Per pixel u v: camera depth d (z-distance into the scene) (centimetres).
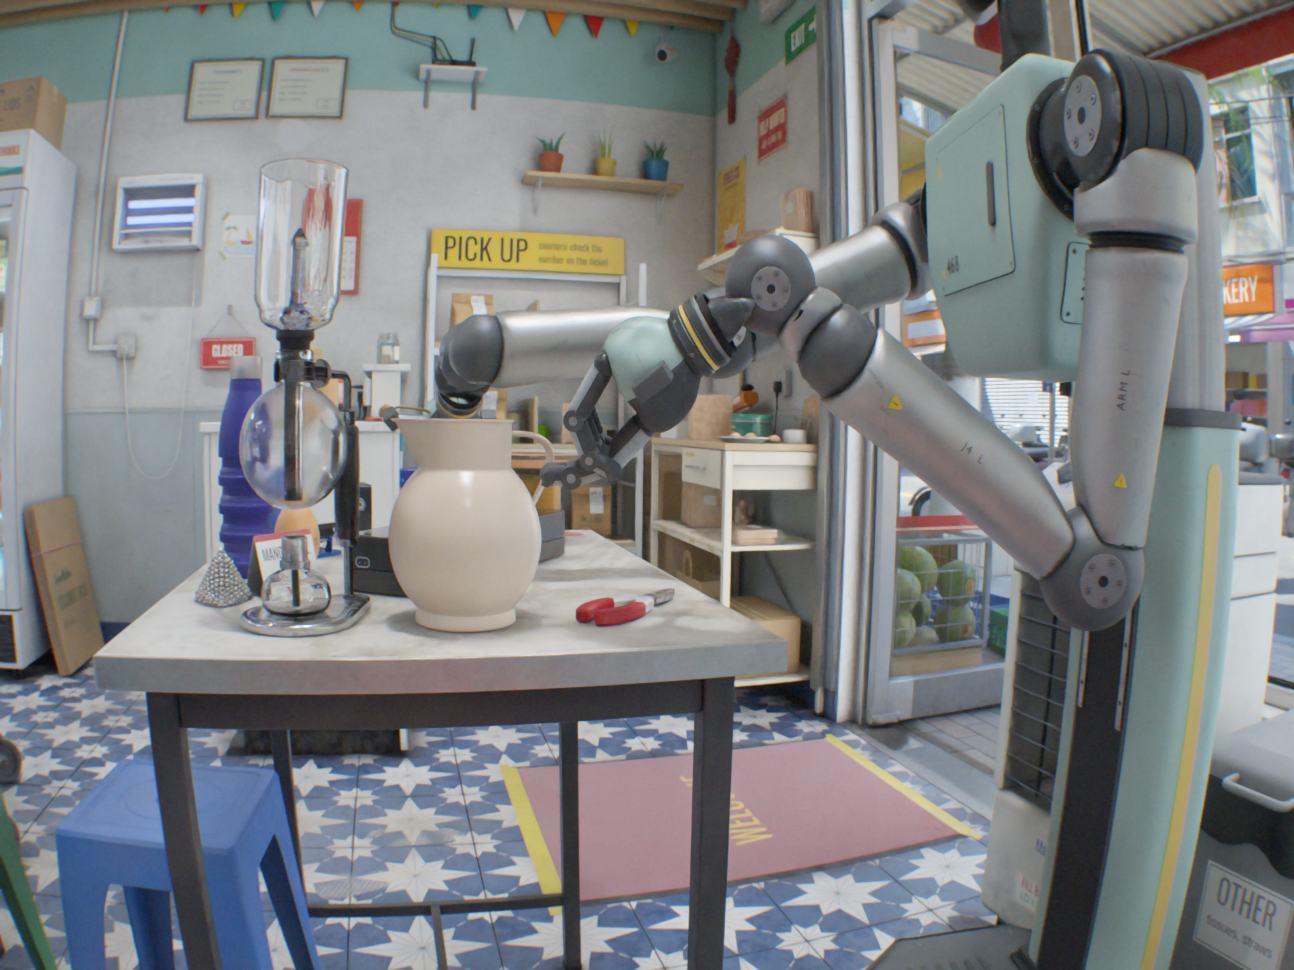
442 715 72.1
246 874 95.0
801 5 313.6
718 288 103.2
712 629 80.4
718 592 345.1
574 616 84.6
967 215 88.2
